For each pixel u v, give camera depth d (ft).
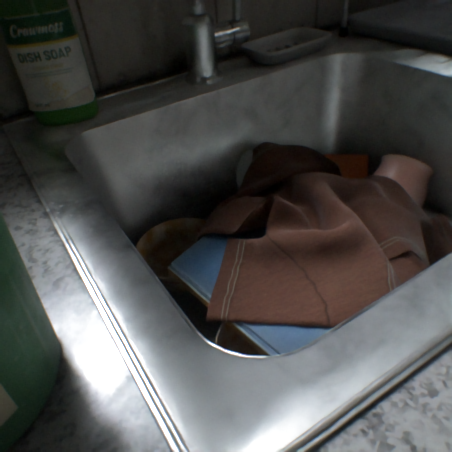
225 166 2.007
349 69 2.063
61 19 1.418
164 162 1.819
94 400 0.716
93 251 1.014
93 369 0.765
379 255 1.222
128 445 0.652
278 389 0.692
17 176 1.364
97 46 1.812
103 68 1.873
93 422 0.686
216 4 2.004
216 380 0.715
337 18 2.432
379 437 0.628
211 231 1.513
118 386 0.733
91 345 0.807
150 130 1.715
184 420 0.665
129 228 1.878
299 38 2.202
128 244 1.023
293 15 2.262
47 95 1.543
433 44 1.895
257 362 0.735
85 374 0.758
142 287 0.904
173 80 1.934
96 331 0.833
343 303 1.150
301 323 1.156
